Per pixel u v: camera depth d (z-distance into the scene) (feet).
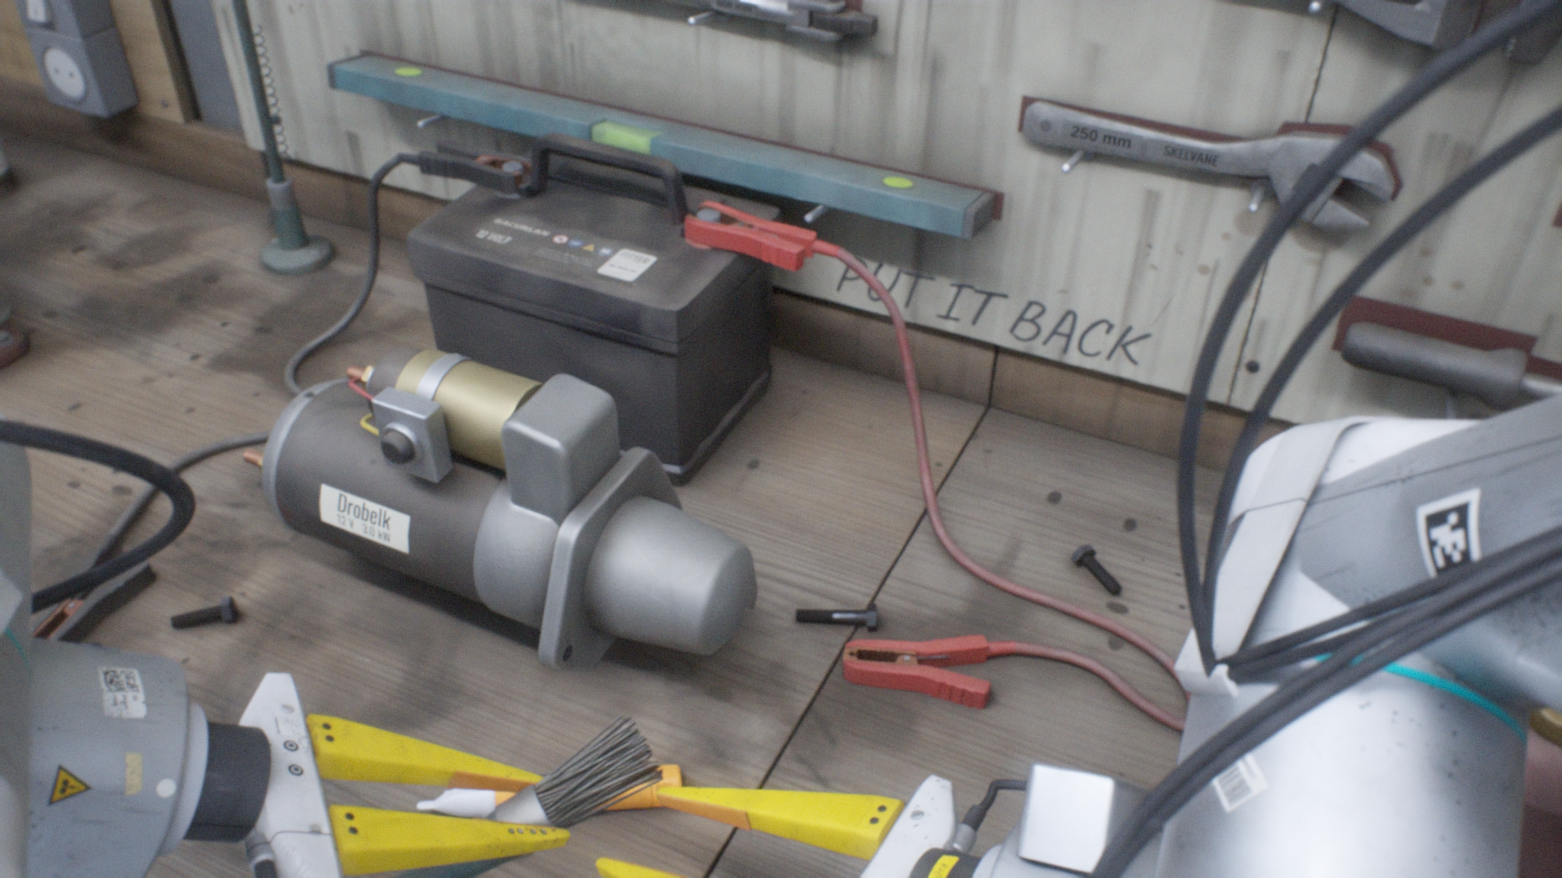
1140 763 2.688
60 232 4.374
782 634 2.962
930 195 3.182
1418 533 1.211
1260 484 1.465
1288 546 1.378
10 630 1.311
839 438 3.537
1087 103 3.002
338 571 3.107
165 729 1.682
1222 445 3.390
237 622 2.972
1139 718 2.782
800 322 3.784
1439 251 2.837
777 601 3.045
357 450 2.754
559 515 2.563
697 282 3.099
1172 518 3.293
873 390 3.714
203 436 3.511
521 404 2.548
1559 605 1.057
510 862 2.487
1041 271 3.297
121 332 3.903
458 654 2.903
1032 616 3.016
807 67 3.271
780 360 3.827
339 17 3.866
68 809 1.591
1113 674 2.837
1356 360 2.904
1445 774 1.218
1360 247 2.908
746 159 3.312
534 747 2.703
